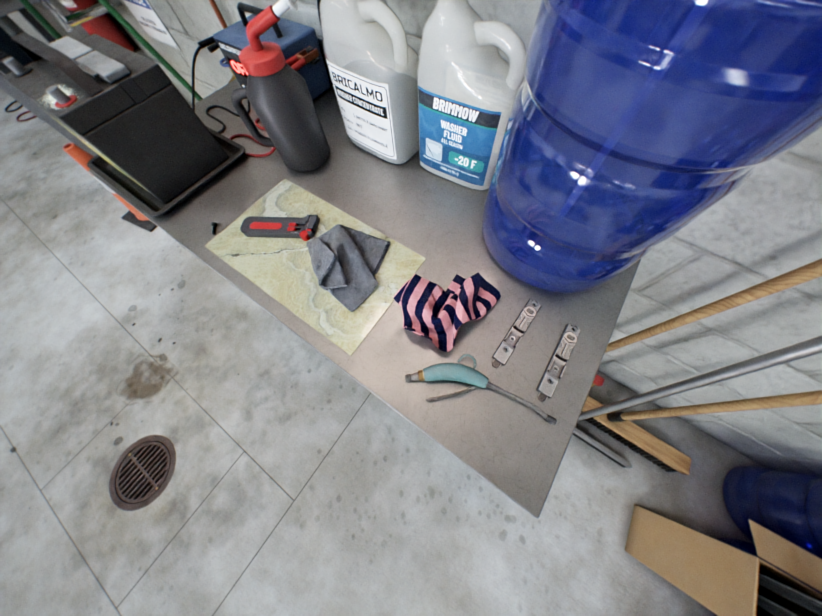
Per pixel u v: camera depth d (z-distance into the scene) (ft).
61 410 3.892
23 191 5.891
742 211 1.509
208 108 2.315
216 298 4.613
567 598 2.918
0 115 7.212
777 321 1.868
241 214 1.809
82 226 5.396
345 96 1.714
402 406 1.273
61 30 6.080
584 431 3.608
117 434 3.740
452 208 1.780
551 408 1.252
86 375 4.104
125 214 5.438
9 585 3.063
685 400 3.235
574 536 3.144
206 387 3.984
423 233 1.700
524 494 1.115
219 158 1.979
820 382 2.035
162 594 3.012
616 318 1.429
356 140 1.996
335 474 3.477
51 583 3.067
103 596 3.012
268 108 1.521
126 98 1.443
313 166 1.910
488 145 1.513
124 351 4.252
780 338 1.949
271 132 1.673
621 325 2.862
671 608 2.855
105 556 3.168
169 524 3.290
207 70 3.718
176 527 3.276
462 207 1.782
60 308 4.612
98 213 5.535
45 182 5.992
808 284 1.589
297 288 1.549
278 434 3.693
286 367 4.081
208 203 1.860
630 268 1.554
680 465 3.143
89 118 1.371
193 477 3.500
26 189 5.915
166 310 4.541
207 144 1.870
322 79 2.266
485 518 3.242
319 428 3.712
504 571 3.030
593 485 3.350
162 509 3.359
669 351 2.740
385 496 3.363
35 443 3.711
